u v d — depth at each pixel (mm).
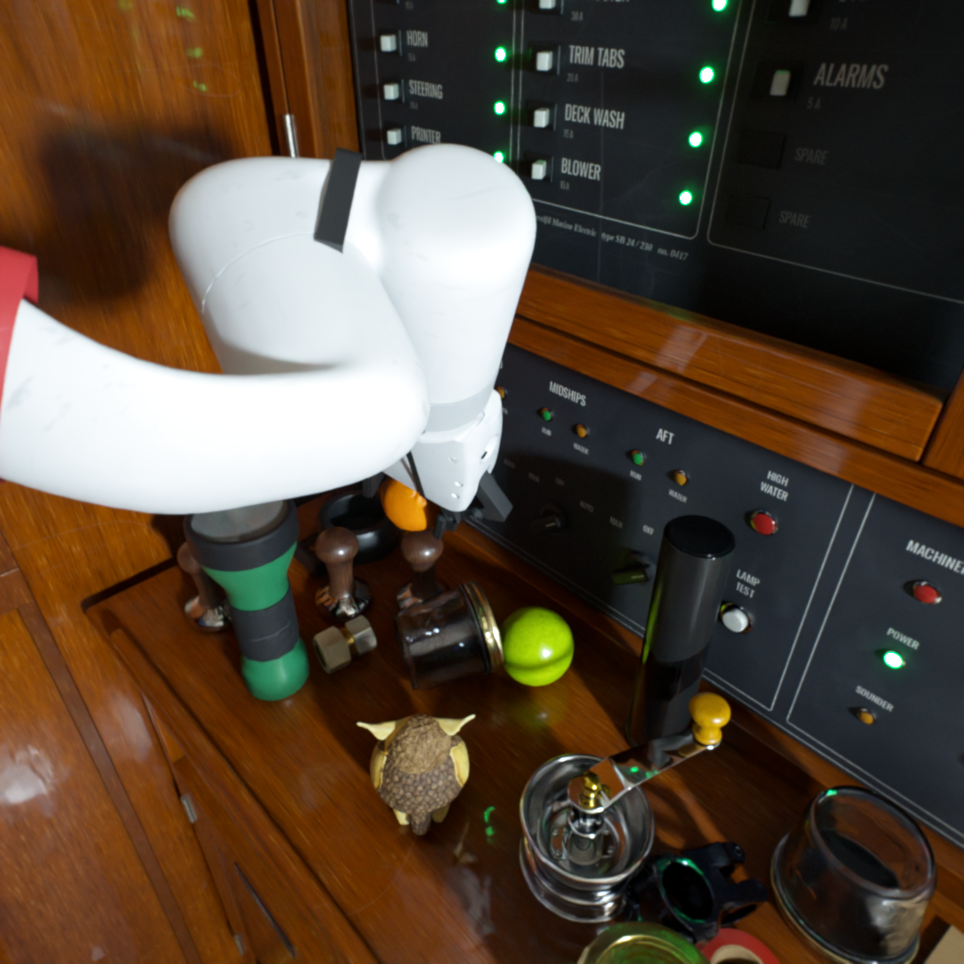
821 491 482
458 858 544
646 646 556
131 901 1029
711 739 508
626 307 477
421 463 459
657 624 533
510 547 768
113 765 899
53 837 887
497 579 784
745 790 590
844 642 517
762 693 593
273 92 664
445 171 307
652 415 556
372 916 512
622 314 481
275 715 645
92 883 963
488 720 641
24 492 691
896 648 490
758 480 513
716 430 520
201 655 701
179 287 711
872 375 390
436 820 564
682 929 454
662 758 504
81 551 755
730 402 448
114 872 982
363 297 276
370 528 796
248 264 273
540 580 746
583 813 501
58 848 899
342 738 626
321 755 613
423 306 314
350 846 551
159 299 702
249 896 909
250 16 659
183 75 640
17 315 202
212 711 649
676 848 551
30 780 830
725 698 628
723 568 490
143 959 1100
